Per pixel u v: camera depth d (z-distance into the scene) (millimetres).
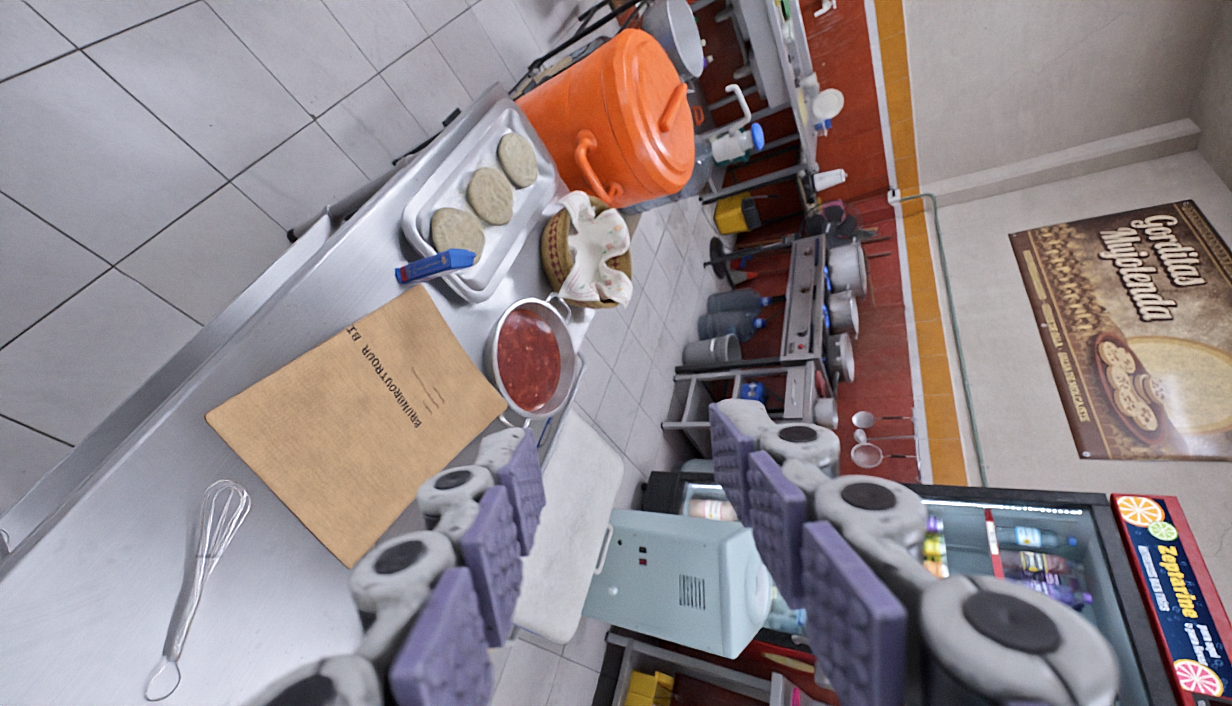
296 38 1317
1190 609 1297
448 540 74
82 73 958
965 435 2518
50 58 923
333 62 1399
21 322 861
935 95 3239
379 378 551
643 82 879
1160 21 2638
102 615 355
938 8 2884
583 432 1073
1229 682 1189
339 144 1391
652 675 2249
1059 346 2561
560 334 810
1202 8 2552
